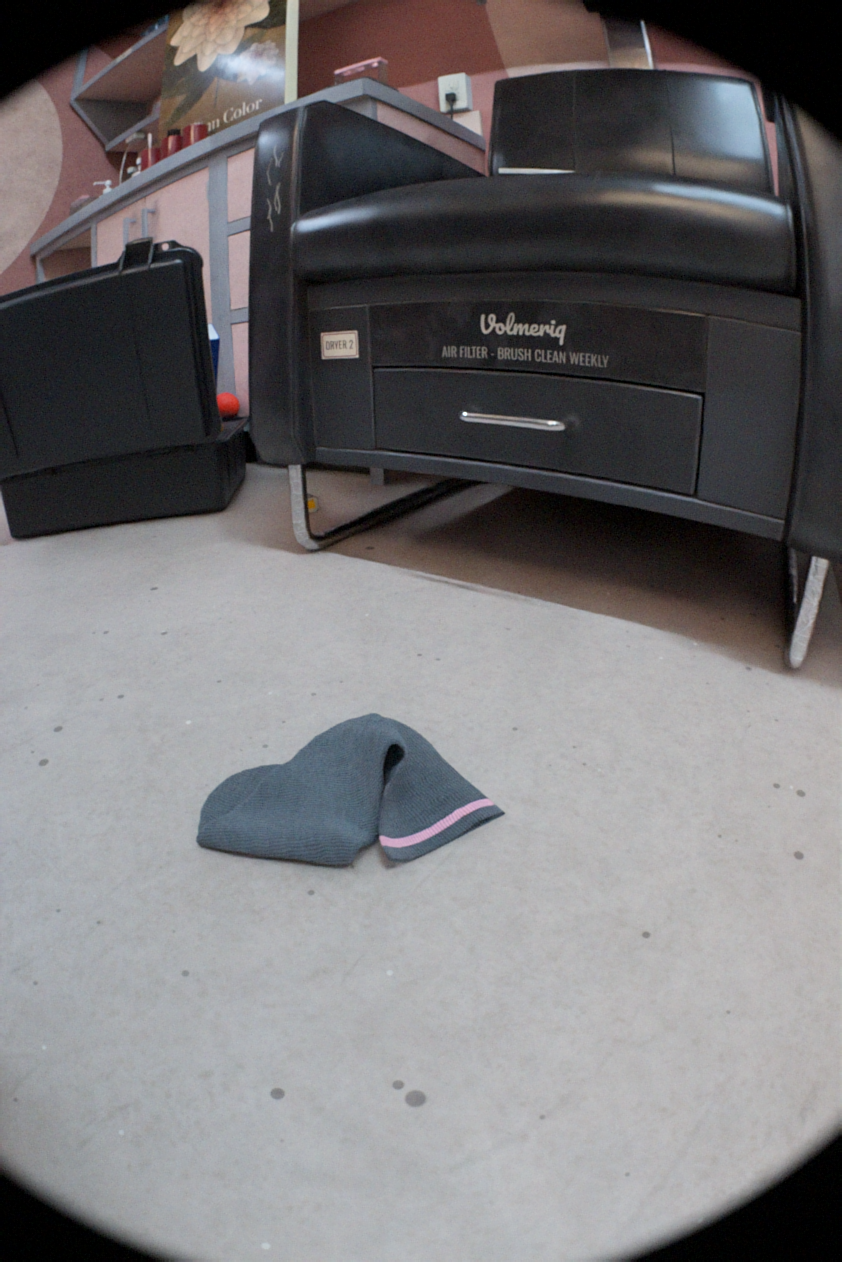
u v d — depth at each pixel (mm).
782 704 450
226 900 311
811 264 305
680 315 407
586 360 473
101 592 711
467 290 502
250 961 275
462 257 462
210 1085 206
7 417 757
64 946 268
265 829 344
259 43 796
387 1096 207
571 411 503
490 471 576
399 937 290
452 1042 232
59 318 672
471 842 350
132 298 678
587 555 763
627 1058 211
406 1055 226
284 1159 175
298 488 729
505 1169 168
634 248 375
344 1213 151
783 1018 207
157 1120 184
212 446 911
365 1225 145
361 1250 133
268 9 728
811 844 309
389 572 724
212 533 891
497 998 253
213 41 833
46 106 1146
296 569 743
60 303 656
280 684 513
